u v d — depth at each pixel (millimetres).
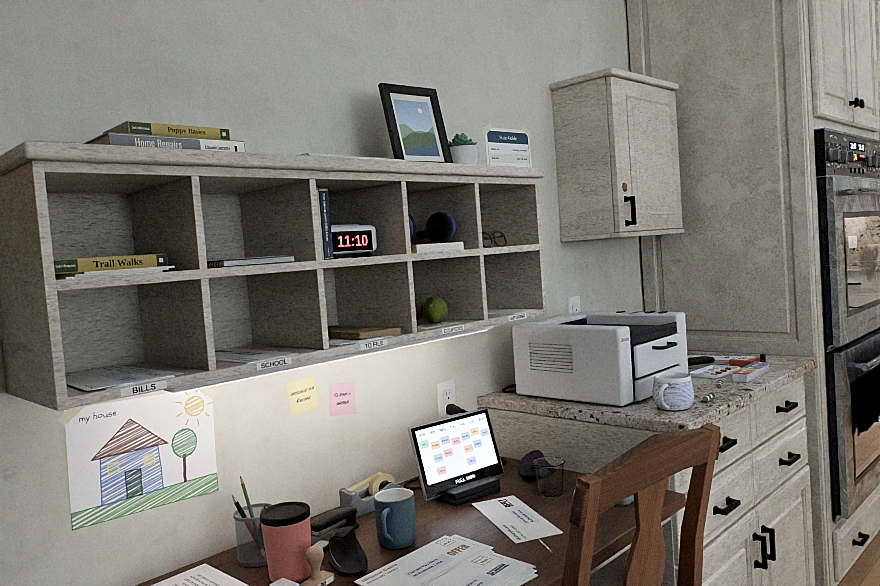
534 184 1764
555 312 2276
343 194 1582
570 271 2341
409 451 1811
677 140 2430
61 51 1236
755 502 1913
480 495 1629
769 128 2296
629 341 1750
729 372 2032
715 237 2455
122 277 1041
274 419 1529
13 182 1027
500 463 1730
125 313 1295
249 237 1450
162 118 1363
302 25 1597
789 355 2316
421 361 1846
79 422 1247
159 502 1346
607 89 2137
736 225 2400
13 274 1071
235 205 1458
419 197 1736
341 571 1283
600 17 2499
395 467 1776
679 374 1724
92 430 1262
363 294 1564
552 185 2276
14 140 1182
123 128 1129
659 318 1967
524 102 2178
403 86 1651
